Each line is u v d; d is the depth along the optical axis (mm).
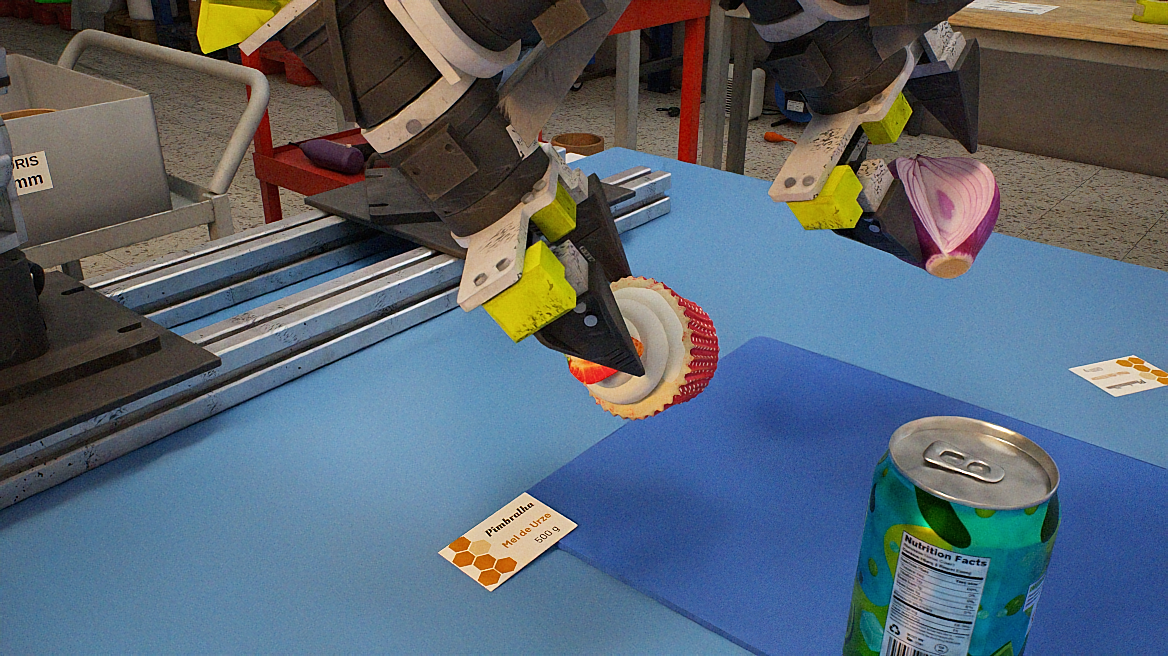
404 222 778
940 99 532
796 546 487
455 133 384
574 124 4172
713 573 468
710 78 2395
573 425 596
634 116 2305
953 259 521
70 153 1156
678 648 430
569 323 405
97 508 516
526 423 597
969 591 342
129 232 1191
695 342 455
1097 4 2047
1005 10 1948
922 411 607
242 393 612
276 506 519
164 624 440
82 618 443
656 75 4787
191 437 579
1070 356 685
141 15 5644
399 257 731
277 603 453
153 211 1257
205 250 740
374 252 840
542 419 602
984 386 645
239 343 601
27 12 6537
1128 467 554
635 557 478
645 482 535
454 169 385
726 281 798
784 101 4100
